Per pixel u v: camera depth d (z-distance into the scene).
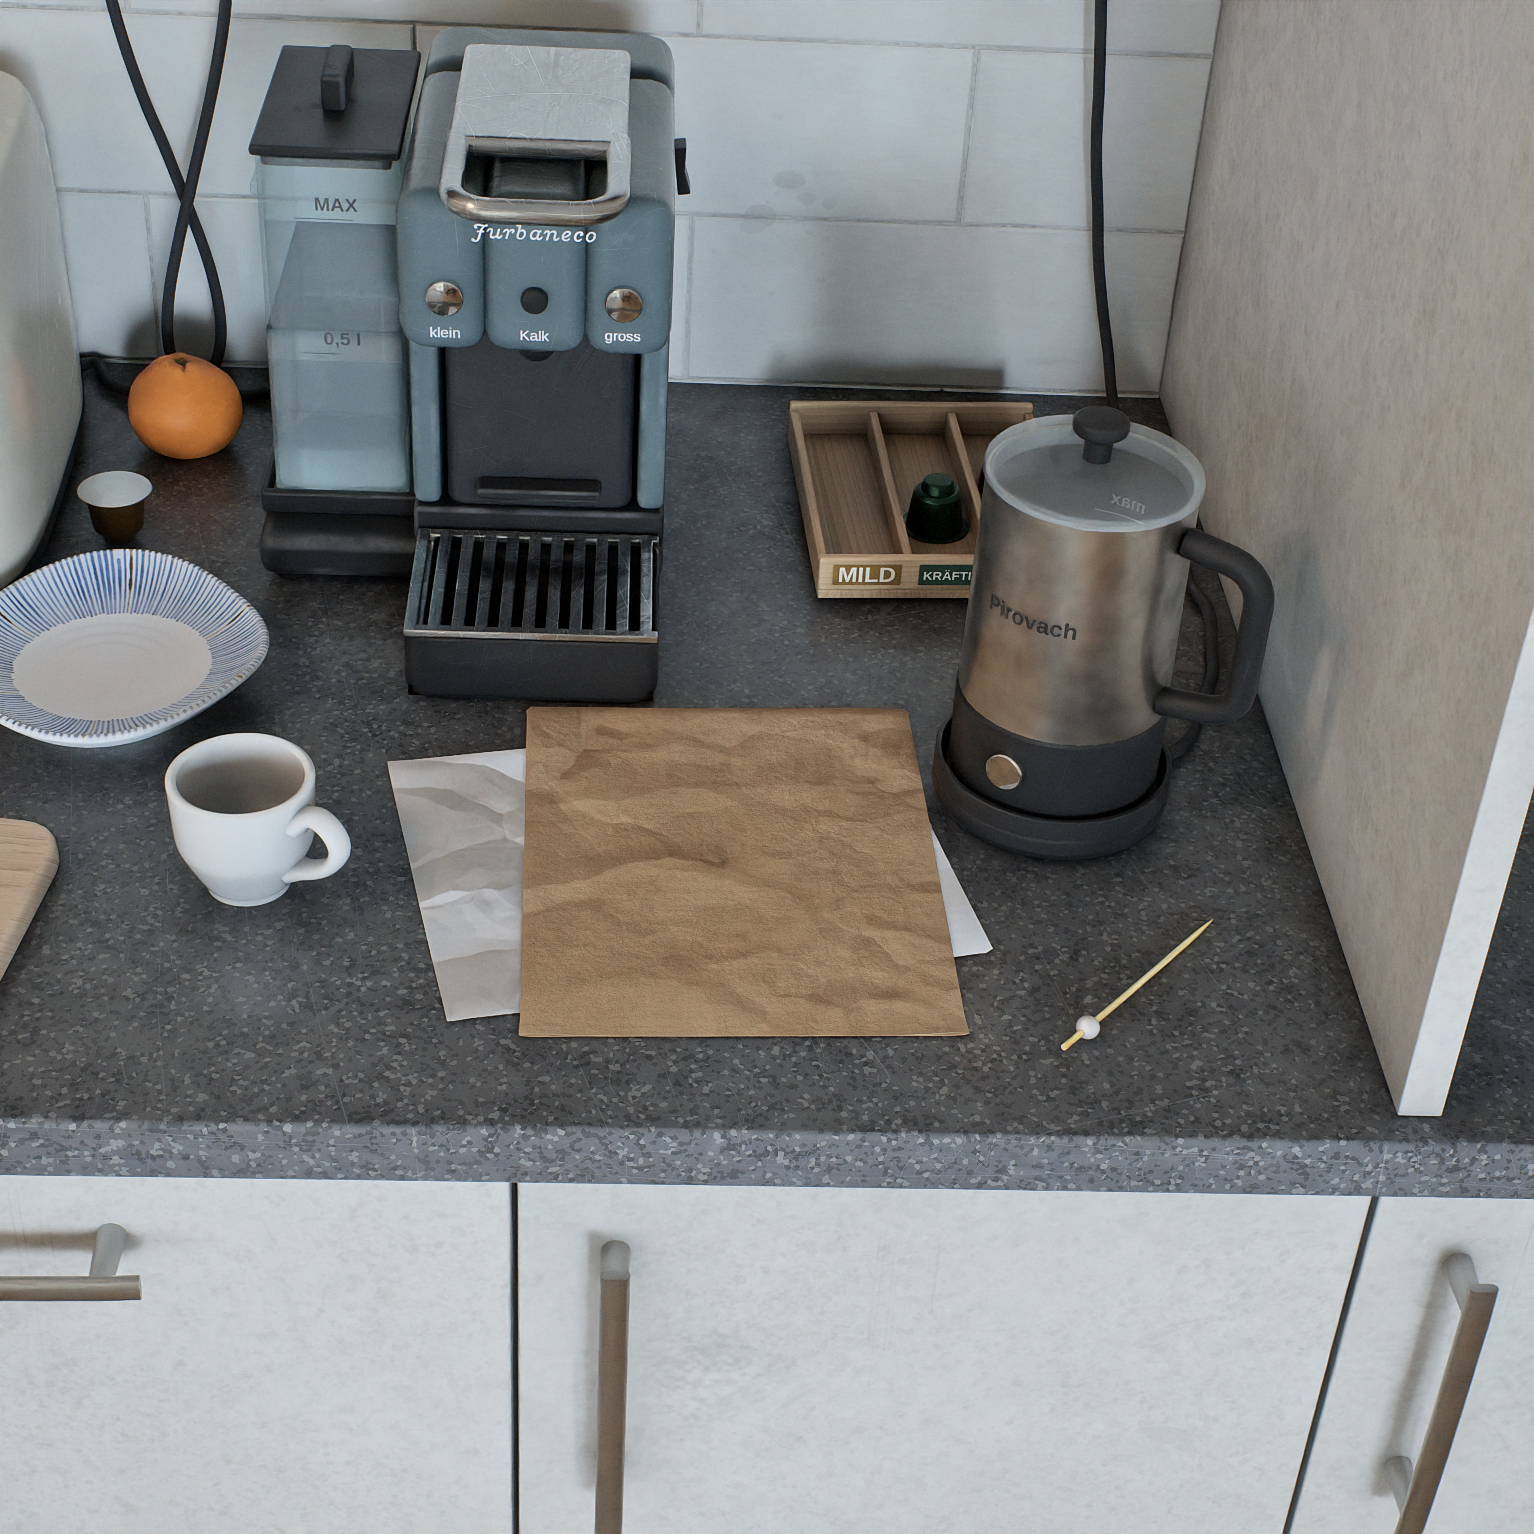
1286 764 1.206
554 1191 1.031
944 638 1.292
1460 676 0.959
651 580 1.246
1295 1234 1.059
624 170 1.132
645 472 1.265
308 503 1.294
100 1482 1.125
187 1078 1.003
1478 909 0.962
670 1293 1.068
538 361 1.228
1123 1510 1.160
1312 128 1.189
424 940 1.079
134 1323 1.067
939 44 1.390
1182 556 1.076
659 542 1.287
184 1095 0.996
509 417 1.245
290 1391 1.095
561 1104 1.003
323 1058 1.017
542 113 1.175
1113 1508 1.158
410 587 1.229
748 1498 1.146
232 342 1.477
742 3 1.371
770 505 1.391
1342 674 1.116
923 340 1.491
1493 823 0.938
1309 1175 1.018
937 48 1.390
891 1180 1.012
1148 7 1.380
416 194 1.129
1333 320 1.145
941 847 1.149
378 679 1.235
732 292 1.469
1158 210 1.448
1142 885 1.136
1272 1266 1.070
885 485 1.371
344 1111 0.993
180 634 1.231
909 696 1.248
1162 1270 1.069
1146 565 1.065
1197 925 1.115
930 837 1.151
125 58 1.348
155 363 1.380
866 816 1.162
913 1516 1.157
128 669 1.206
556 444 1.254
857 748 1.205
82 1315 1.064
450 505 1.273
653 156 1.173
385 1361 1.086
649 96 1.231
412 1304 1.066
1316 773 1.153
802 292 1.470
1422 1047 1.001
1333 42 1.157
